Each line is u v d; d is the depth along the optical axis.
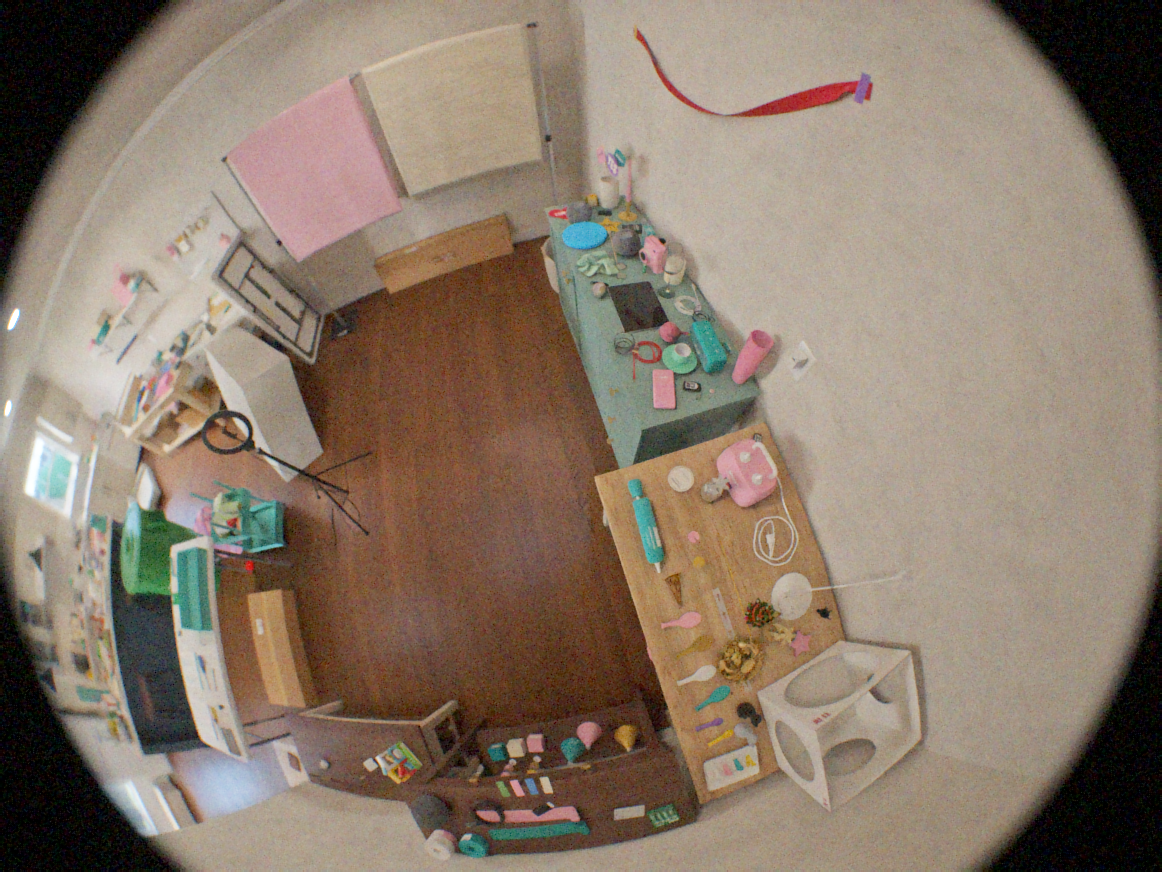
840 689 0.687
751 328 1.027
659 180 1.210
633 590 0.899
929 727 0.337
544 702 1.356
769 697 0.674
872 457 0.642
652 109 0.972
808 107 0.409
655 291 1.258
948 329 0.357
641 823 0.545
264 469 1.938
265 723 1.124
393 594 1.594
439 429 1.984
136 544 0.828
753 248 0.858
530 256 2.579
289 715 0.886
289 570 1.632
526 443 1.918
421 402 2.069
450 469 1.877
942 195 0.254
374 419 2.042
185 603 0.811
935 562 0.451
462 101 1.261
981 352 0.297
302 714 0.967
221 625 1.408
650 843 0.490
